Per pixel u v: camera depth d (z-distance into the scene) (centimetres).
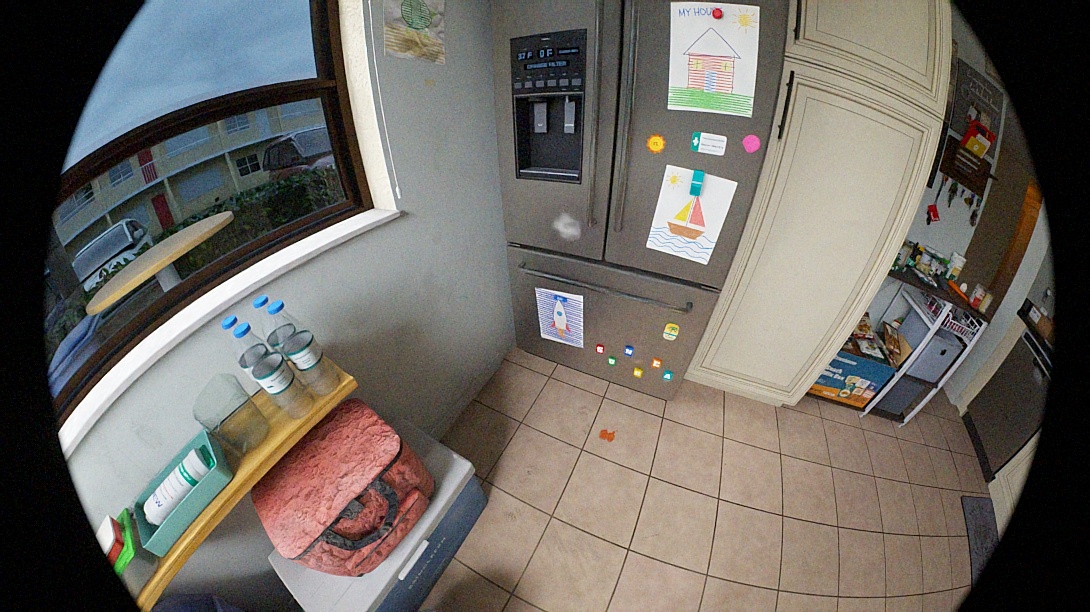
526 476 103.8
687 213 75.1
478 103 84.4
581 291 108.5
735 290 97.1
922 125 35.6
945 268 71.2
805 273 80.1
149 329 27.0
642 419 124.1
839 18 34.8
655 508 91.7
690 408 127.4
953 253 67.0
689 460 106.2
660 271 89.1
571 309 115.9
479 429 120.7
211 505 24.9
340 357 65.6
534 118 87.1
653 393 121.3
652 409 128.2
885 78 36.4
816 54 45.0
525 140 89.8
